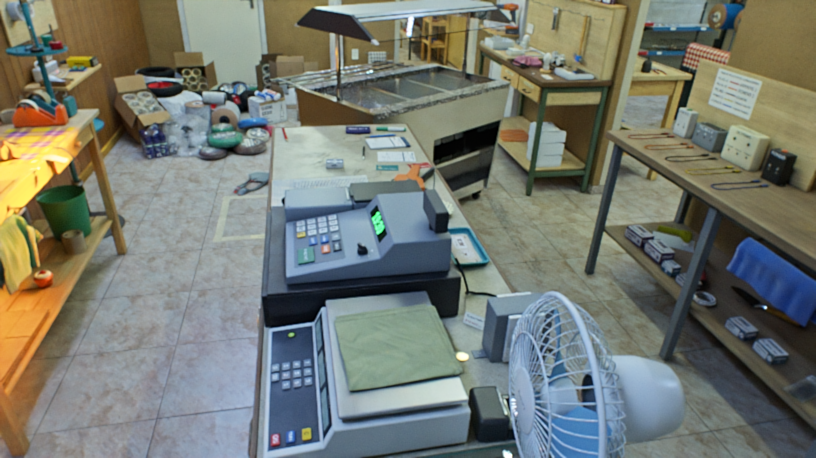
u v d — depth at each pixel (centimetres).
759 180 217.8
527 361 65.2
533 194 401.0
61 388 218.8
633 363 64.8
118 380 223.6
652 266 259.8
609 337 257.7
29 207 316.4
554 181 424.0
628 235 282.5
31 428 201.0
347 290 111.9
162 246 319.2
